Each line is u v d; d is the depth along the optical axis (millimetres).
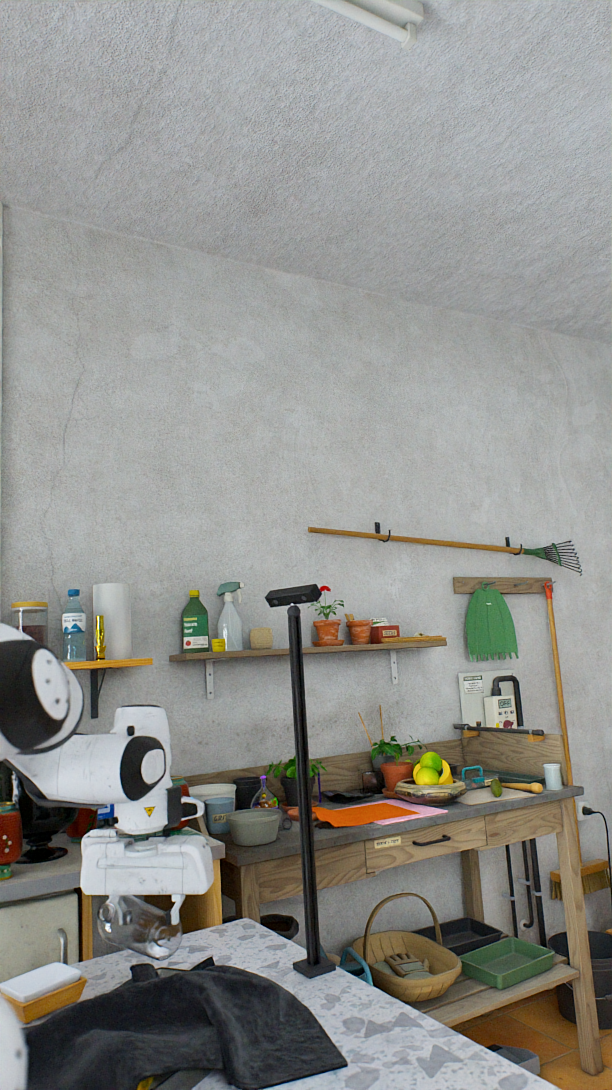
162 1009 1091
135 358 2528
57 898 1589
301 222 2587
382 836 2007
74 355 2422
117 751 1009
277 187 2391
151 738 1069
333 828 2031
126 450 2457
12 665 650
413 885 2725
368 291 3095
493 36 1853
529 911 2909
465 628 3063
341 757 2622
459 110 2097
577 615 3408
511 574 3242
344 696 2716
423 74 1960
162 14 1737
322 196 2451
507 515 3289
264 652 2391
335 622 2575
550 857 3078
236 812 2004
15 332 2339
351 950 2087
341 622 2762
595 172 2407
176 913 1098
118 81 1925
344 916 2565
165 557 2462
